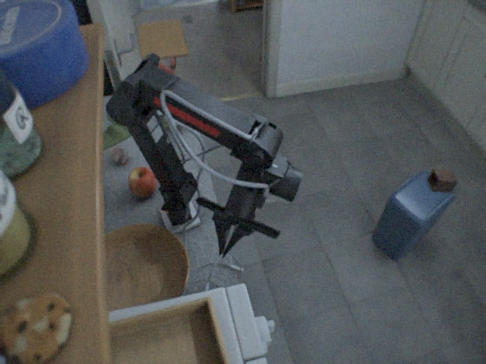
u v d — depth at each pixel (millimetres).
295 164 2249
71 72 490
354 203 2060
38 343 278
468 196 2069
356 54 2532
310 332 1621
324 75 2617
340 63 2564
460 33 2055
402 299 1700
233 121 602
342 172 2202
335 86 2703
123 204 974
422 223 1525
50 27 450
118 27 1397
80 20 1464
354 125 2457
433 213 1522
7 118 350
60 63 467
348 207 2044
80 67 507
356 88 2709
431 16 2273
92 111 468
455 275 1763
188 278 761
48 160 416
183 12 3519
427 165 2225
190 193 832
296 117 2513
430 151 2299
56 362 276
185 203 818
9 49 421
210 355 478
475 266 1788
